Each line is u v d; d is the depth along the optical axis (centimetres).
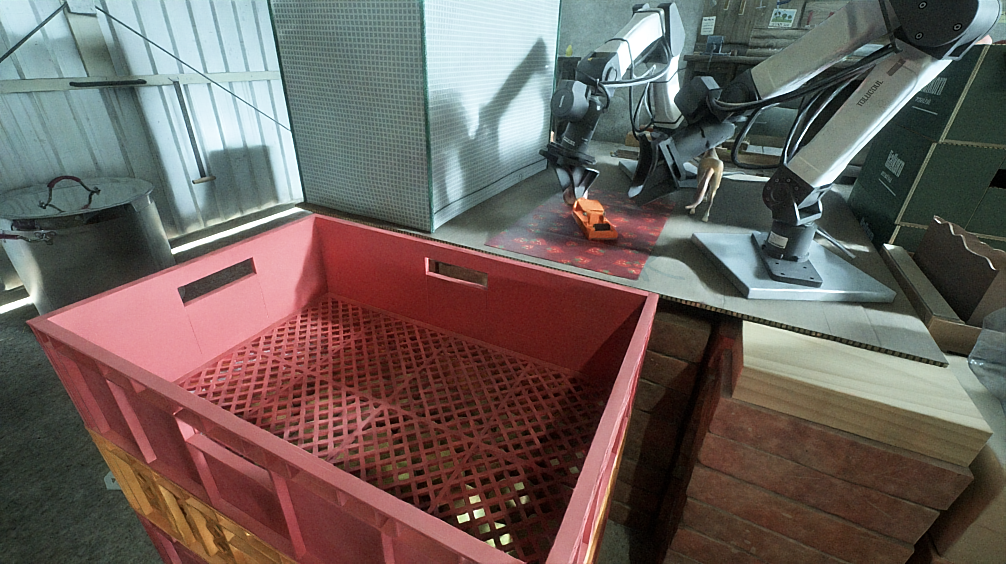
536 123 118.8
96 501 94.4
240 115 218.0
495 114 99.2
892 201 90.8
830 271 71.8
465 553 26.9
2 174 151.9
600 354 62.7
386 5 70.3
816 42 62.6
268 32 222.8
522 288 63.9
